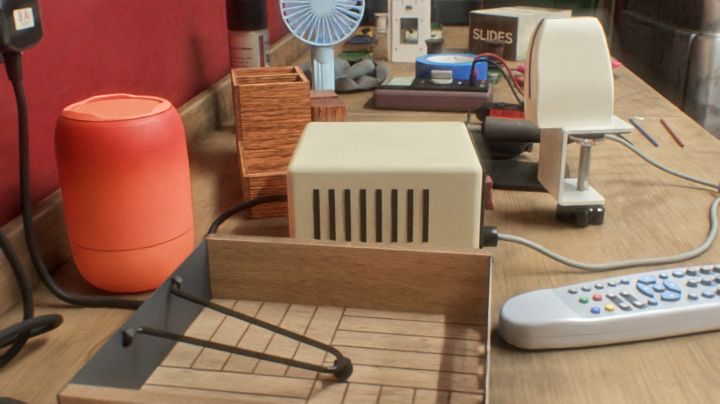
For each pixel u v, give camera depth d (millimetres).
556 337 457
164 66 849
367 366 435
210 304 438
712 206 682
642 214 680
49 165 604
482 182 525
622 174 789
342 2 898
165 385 419
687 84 1813
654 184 758
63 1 620
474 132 772
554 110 613
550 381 432
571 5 4523
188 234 551
